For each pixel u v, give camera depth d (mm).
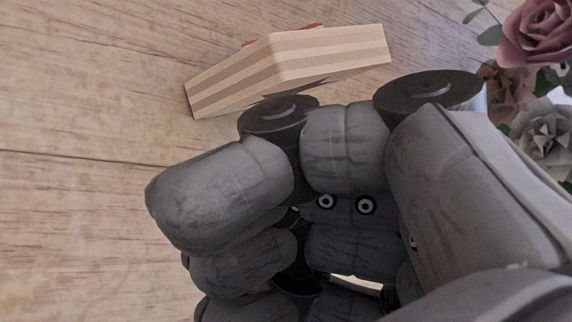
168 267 201
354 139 58
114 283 186
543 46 270
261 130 61
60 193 177
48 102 179
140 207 197
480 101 53
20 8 177
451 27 394
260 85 175
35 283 168
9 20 174
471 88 54
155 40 212
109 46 197
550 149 285
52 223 174
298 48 171
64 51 185
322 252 89
